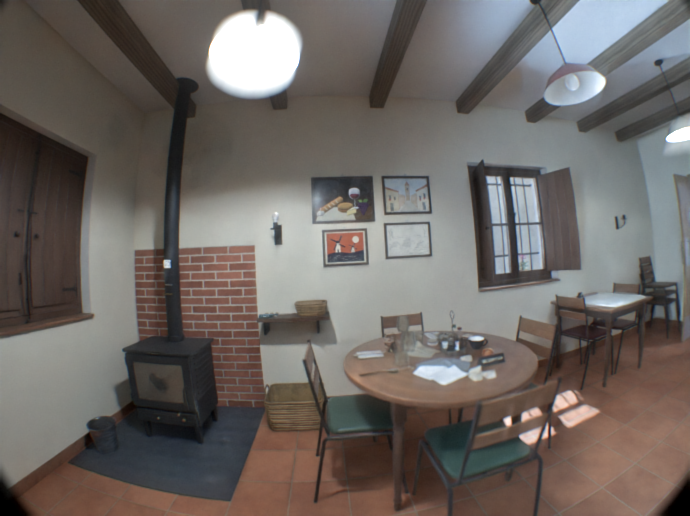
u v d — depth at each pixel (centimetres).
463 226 254.0
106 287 184.7
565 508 76.2
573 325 256.5
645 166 285.9
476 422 73.0
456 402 93.1
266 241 238.3
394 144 255.3
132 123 217.6
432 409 206.8
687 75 118.6
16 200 103.8
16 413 76.5
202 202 236.4
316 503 112.5
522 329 165.9
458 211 254.8
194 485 115.7
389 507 107.2
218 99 240.3
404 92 252.0
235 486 120.8
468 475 79.8
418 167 255.2
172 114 240.7
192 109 234.1
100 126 173.3
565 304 215.6
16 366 87.1
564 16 129.7
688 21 76.7
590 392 172.4
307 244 241.0
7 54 70.8
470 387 102.7
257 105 248.2
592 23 126.9
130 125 214.9
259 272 235.6
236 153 242.7
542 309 254.4
